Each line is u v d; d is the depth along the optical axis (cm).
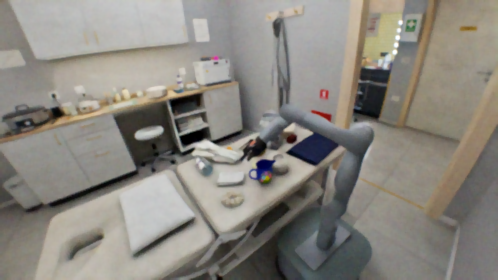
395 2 272.3
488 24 171.6
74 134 160.9
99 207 90.0
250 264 118.5
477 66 191.5
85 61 178.9
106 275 58.9
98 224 79.9
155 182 95.5
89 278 57.4
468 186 108.3
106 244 70.5
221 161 120.5
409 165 198.1
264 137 82.3
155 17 182.0
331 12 147.7
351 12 134.2
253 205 88.6
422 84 249.1
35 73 154.9
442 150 217.9
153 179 99.7
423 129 266.7
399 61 258.2
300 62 192.2
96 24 153.3
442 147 224.2
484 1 168.0
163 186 92.3
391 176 185.0
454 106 224.8
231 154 121.9
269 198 92.4
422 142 240.6
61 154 158.4
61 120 158.7
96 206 90.8
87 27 149.8
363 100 303.6
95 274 58.9
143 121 237.7
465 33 190.5
